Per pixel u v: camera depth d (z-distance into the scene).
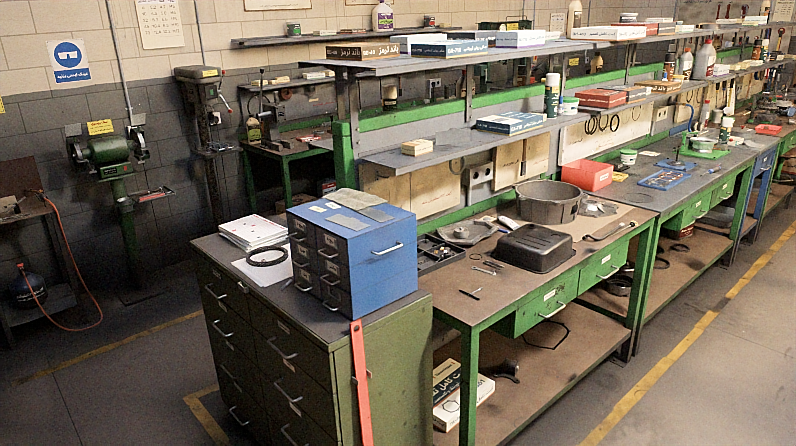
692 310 3.302
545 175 2.944
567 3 6.807
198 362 2.976
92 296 3.407
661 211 2.544
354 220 1.607
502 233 2.358
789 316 3.189
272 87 4.086
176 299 3.654
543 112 2.540
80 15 3.308
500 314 1.804
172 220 4.081
